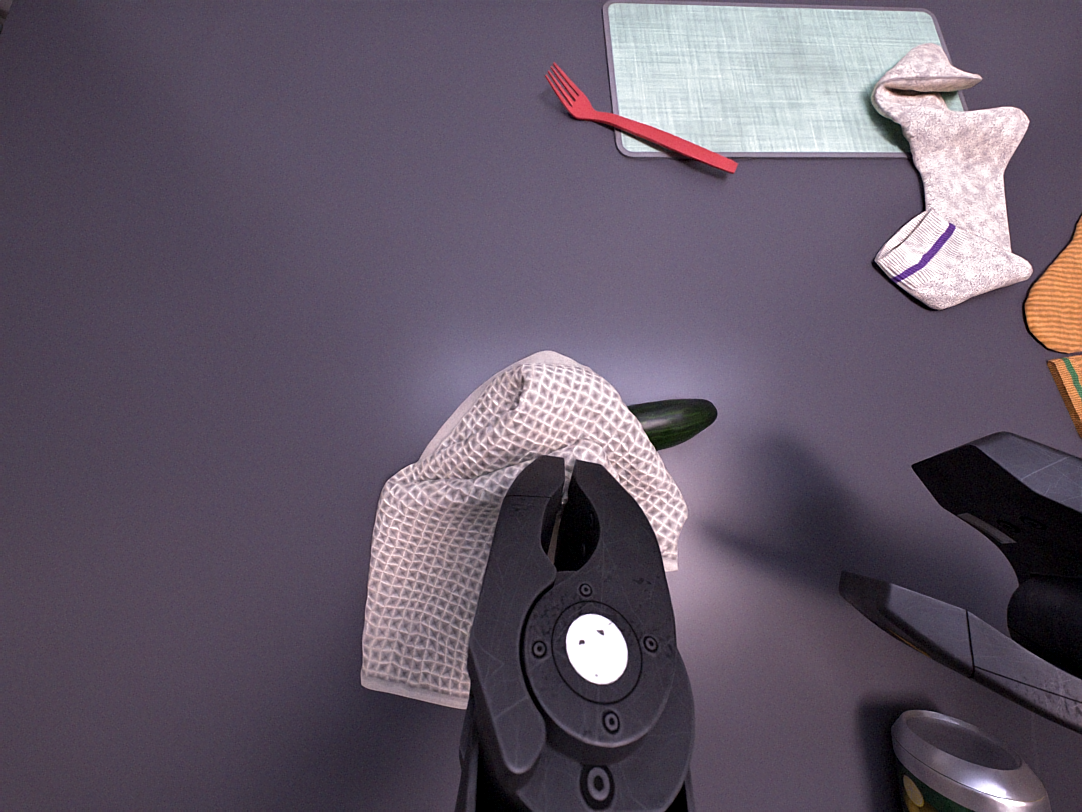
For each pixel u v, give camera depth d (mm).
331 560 260
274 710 240
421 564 248
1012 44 405
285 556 259
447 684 246
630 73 364
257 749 235
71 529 255
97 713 234
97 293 291
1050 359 325
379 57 354
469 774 90
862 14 398
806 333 318
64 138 318
